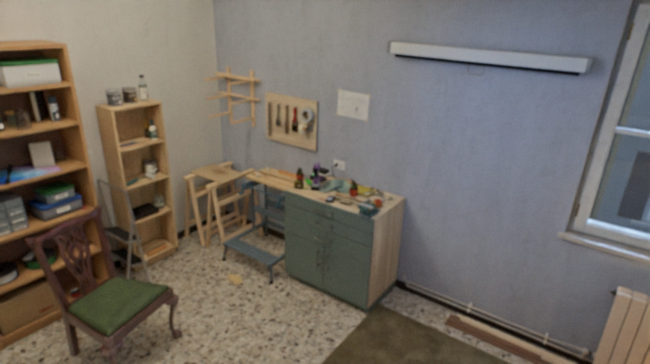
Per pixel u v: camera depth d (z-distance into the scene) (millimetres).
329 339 3255
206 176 4188
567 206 2870
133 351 3085
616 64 2556
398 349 3171
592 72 2571
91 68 3383
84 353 3056
